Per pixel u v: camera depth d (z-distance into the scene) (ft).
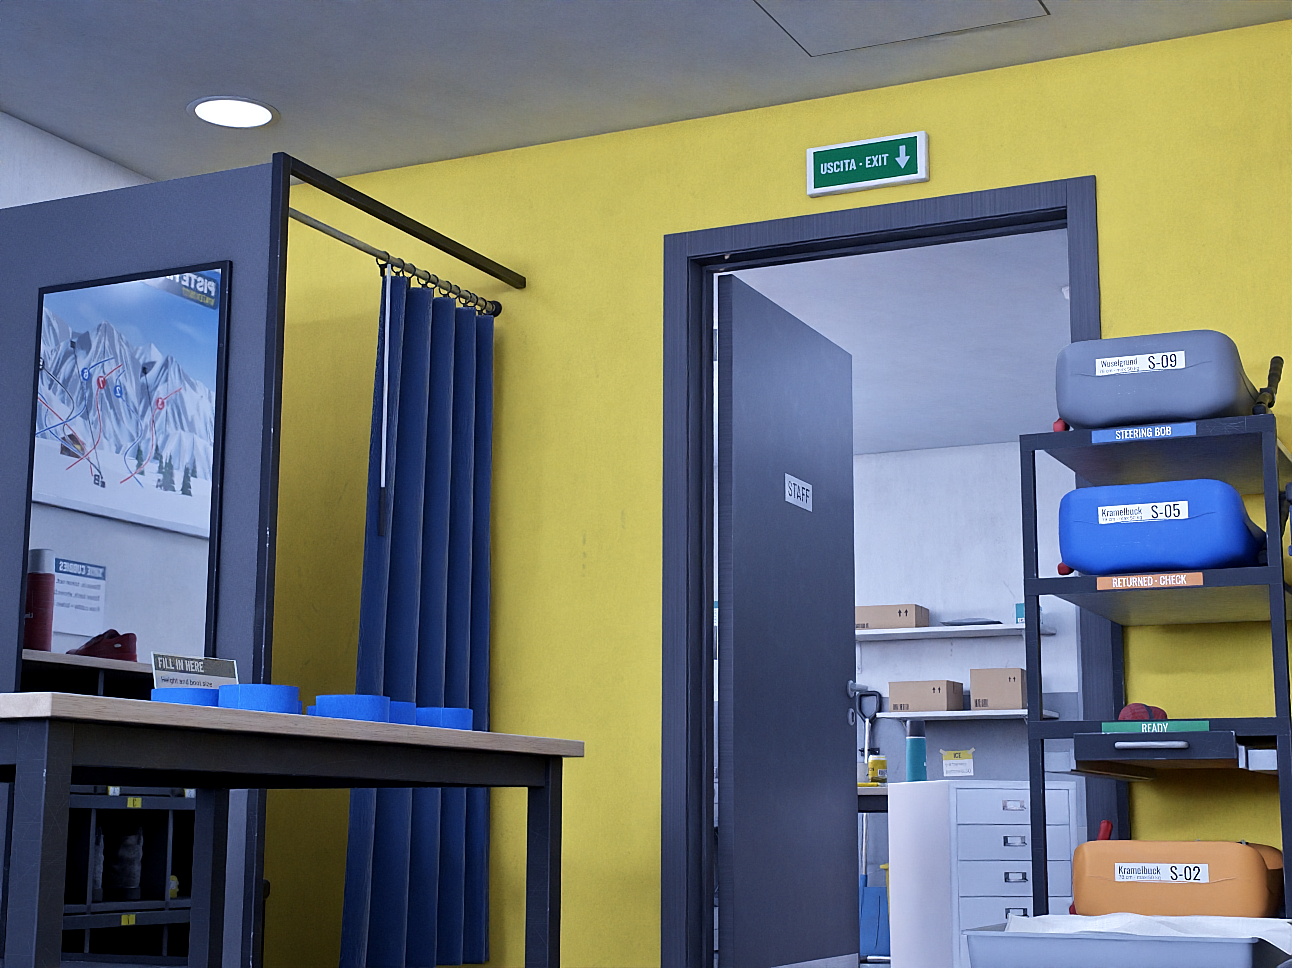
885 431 30.717
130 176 18.695
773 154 16.896
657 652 16.634
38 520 14.932
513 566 17.378
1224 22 15.199
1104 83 15.706
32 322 15.350
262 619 13.931
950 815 18.246
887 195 16.373
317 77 16.385
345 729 8.925
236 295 14.510
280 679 18.275
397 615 16.062
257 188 14.582
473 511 17.139
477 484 17.187
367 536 15.782
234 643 14.021
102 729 7.654
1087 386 12.586
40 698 7.258
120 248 15.075
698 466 16.936
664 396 16.936
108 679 14.397
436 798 16.130
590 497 17.149
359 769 9.219
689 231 17.084
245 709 9.127
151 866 13.962
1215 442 12.714
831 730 19.065
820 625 18.979
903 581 31.937
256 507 14.125
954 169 16.149
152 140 17.905
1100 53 15.760
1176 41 15.503
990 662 31.098
